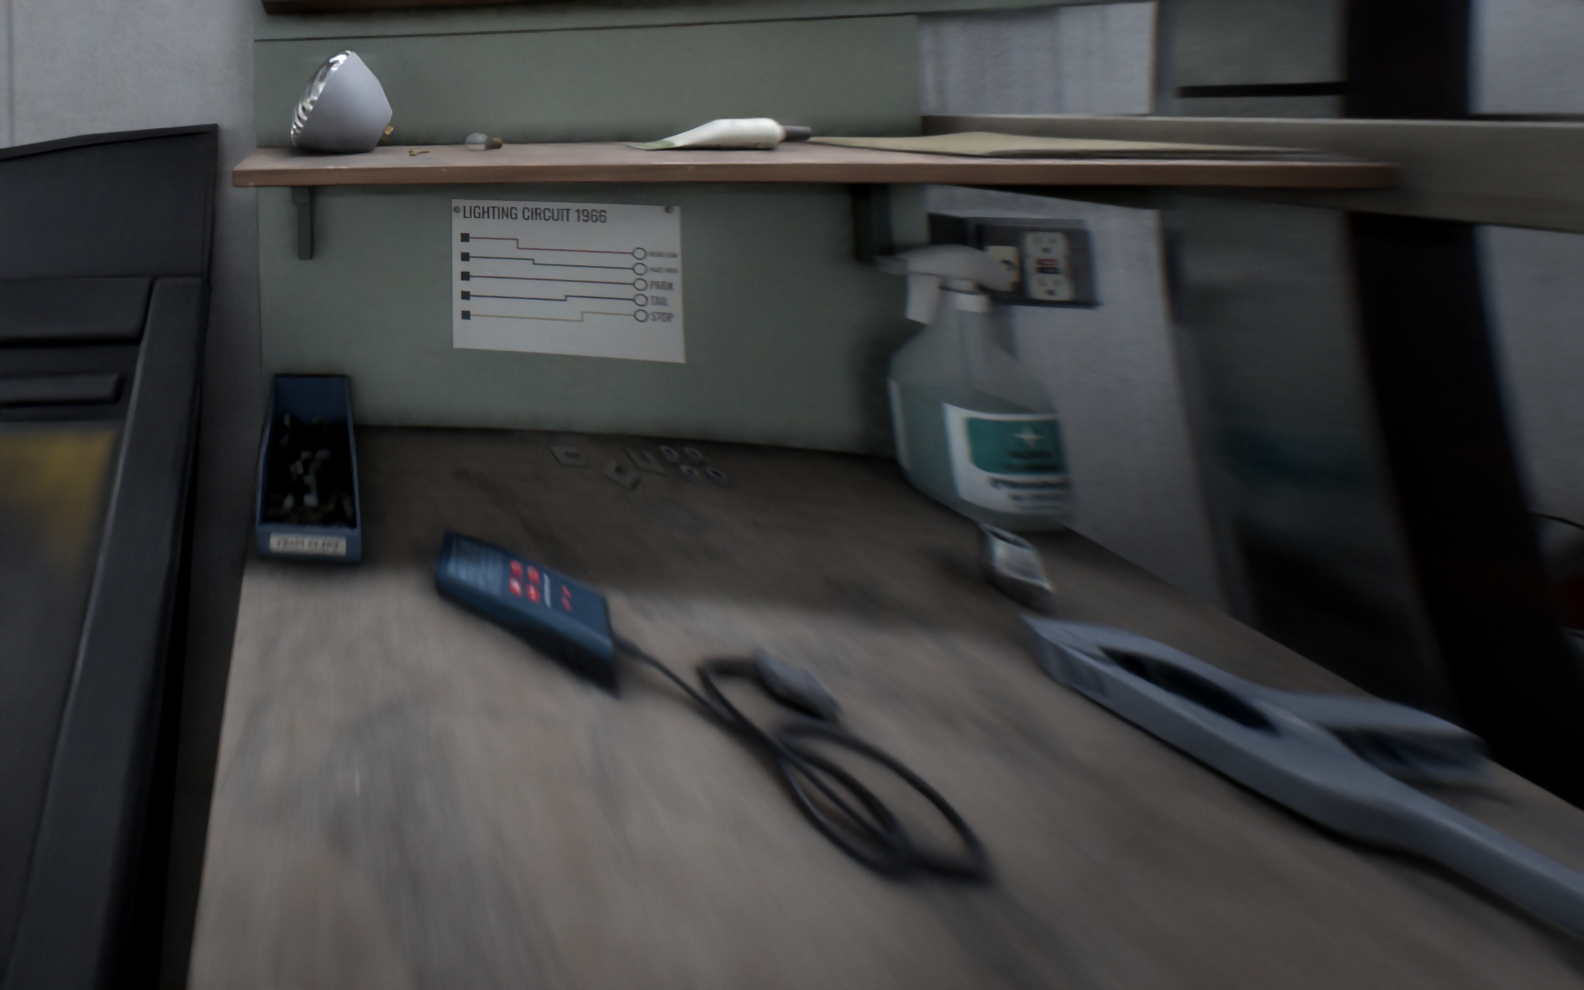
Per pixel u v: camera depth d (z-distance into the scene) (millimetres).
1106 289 688
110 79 751
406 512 544
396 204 677
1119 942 326
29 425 537
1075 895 338
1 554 477
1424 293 542
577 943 301
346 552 488
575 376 666
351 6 653
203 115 746
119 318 578
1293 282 513
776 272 656
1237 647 481
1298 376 516
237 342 740
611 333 663
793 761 360
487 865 322
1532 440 675
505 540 513
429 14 677
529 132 670
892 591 489
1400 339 550
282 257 684
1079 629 447
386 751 365
